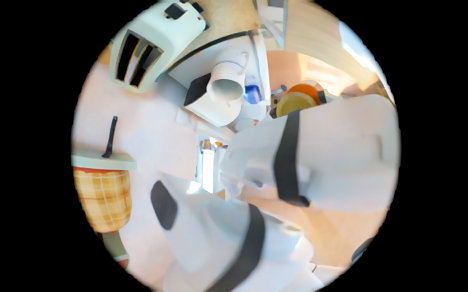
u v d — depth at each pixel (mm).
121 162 94
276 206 1426
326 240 429
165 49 68
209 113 467
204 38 148
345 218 498
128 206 95
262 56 234
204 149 749
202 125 637
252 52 221
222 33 137
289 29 74
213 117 518
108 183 52
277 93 1513
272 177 55
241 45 193
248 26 108
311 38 69
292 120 61
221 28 116
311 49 107
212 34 137
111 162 68
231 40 172
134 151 224
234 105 534
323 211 1180
